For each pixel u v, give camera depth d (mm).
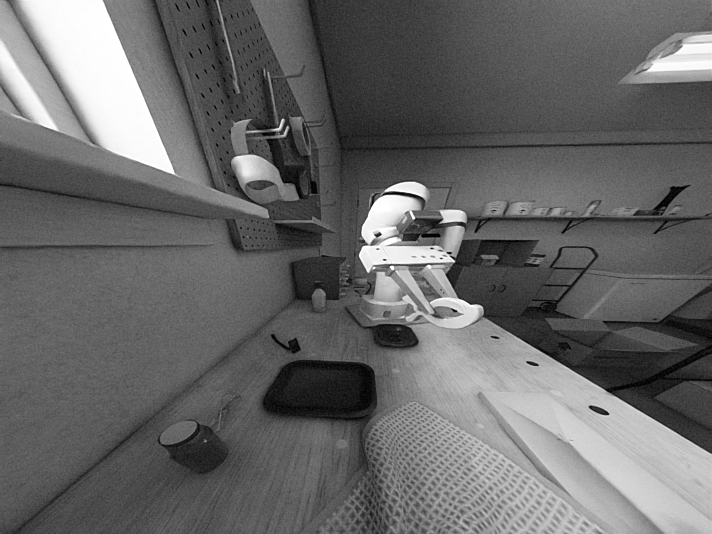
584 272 2054
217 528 159
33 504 166
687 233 2015
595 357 1283
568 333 1527
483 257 2046
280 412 256
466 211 2020
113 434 219
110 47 200
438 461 208
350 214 2107
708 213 1899
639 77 888
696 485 191
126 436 232
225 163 322
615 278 1883
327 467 203
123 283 217
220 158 310
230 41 283
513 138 1662
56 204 157
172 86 253
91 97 224
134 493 181
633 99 1265
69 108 228
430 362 386
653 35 881
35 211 148
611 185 1814
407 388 316
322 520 163
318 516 165
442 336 496
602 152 1680
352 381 329
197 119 284
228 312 399
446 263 310
